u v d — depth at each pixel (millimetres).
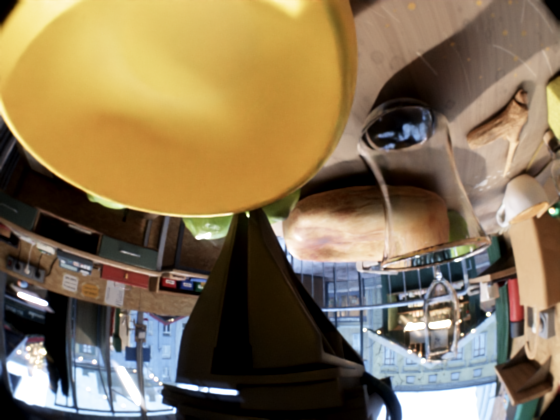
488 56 60
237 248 95
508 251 588
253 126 105
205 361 56
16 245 579
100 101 77
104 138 87
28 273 654
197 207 102
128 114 93
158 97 96
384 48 77
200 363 56
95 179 81
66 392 633
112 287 1184
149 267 1053
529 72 52
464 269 1349
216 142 113
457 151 137
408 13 57
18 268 591
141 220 1523
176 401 53
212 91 97
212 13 60
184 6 54
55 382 607
